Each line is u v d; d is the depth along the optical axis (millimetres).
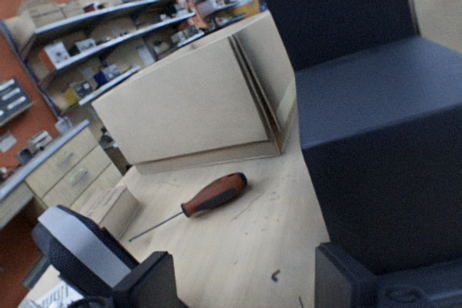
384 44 137
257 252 203
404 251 109
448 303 98
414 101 78
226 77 259
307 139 91
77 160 1457
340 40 143
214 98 280
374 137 80
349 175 91
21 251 1495
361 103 93
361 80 110
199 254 229
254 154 317
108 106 357
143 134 362
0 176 1243
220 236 237
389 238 106
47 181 1269
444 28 185
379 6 124
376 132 79
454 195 84
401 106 79
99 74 1999
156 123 338
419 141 76
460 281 96
